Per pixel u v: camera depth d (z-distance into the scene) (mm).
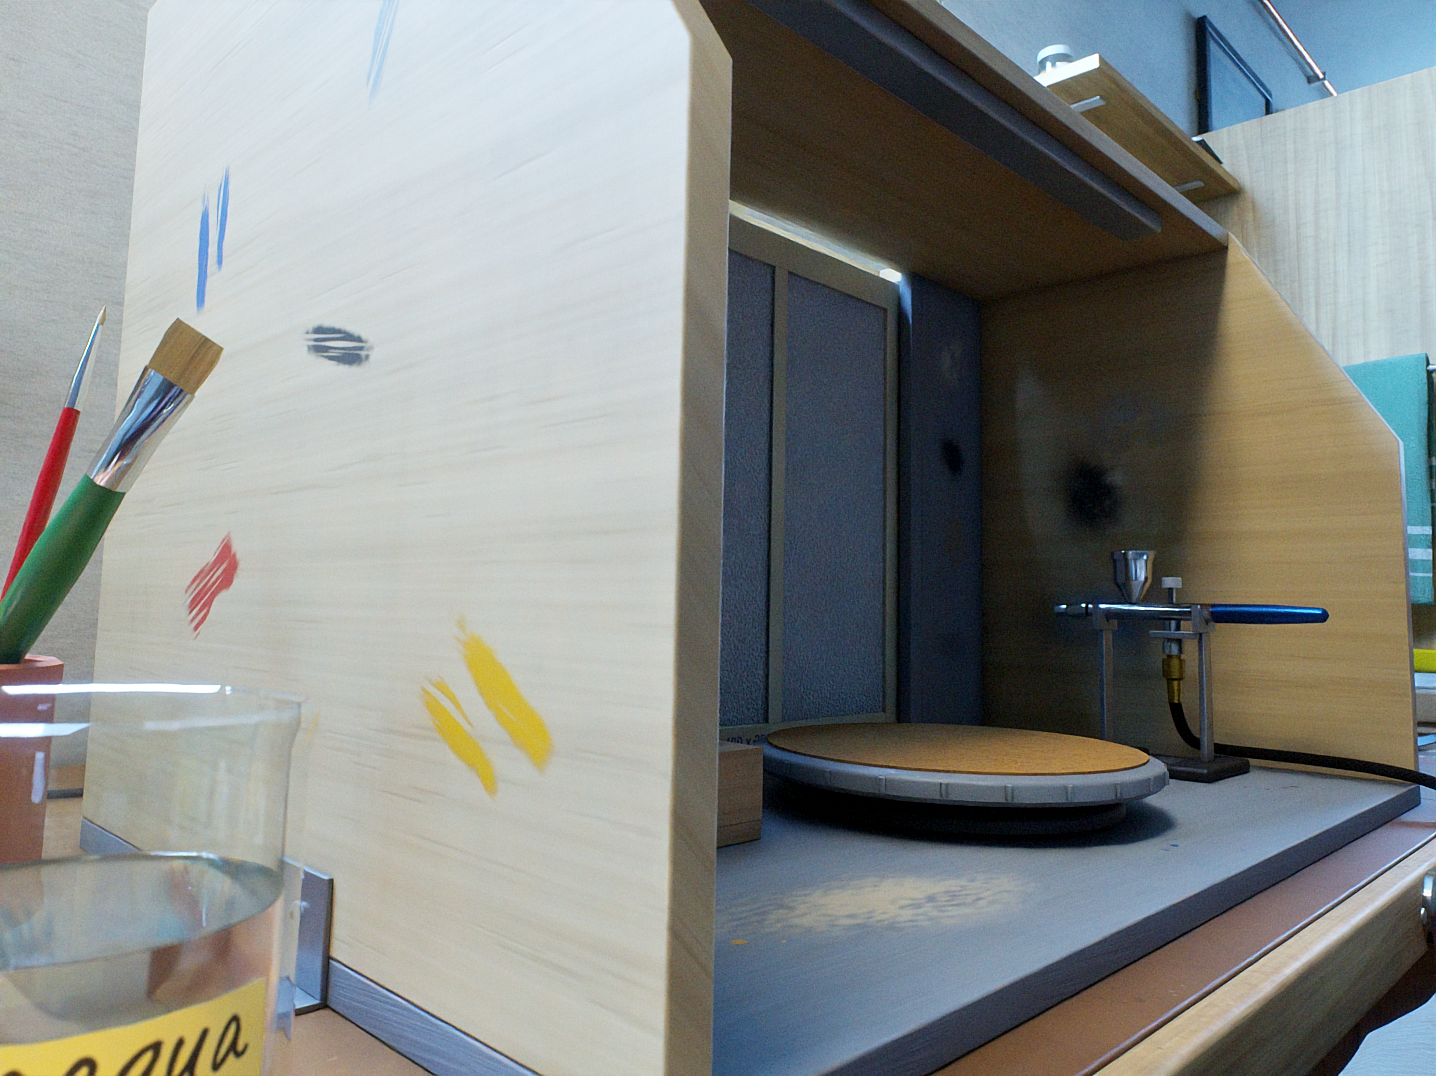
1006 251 700
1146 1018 266
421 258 260
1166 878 362
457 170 252
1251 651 653
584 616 201
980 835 415
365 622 264
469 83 251
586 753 197
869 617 710
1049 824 417
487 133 243
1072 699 732
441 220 255
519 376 225
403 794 243
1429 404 1428
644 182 200
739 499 623
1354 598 615
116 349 654
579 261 213
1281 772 623
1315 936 339
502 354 230
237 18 373
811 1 398
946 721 743
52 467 289
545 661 209
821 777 429
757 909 313
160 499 386
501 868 213
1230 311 680
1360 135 1538
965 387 788
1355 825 491
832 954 274
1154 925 320
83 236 644
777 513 643
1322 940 335
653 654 186
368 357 276
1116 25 1839
